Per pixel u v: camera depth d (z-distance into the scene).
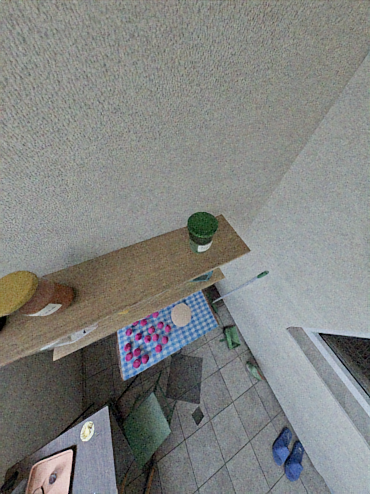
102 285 0.372
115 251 0.436
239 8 0.158
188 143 0.267
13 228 0.247
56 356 0.537
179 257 0.431
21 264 0.320
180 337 1.242
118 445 1.056
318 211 0.462
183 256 0.433
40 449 0.716
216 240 0.474
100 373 1.399
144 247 0.448
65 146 0.191
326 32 0.212
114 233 0.378
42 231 0.278
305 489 1.035
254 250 0.868
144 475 1.053
